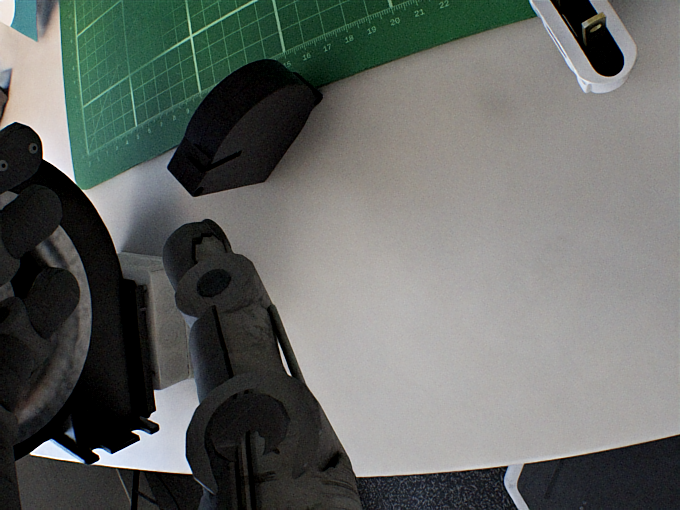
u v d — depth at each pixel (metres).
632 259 0.146
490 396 0.176
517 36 0.154
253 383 0.076
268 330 0.094
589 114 0.147
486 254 0.171
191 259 0.108
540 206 0.160
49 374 0.183
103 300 0.206
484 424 0.179
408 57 0.175
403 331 0.191
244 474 0.063
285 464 0.064
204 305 0.095
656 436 0.146
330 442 0.071
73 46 0.272
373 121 0.185
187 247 0.111
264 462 0.064
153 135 0.241
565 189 0.155
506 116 0.161
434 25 0.165
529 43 0.153
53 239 0.180
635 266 0.146
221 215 0.228
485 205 0.169
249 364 0.084
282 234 0.213
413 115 0.177
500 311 0.171
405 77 0.177
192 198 0.236
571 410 0.161
